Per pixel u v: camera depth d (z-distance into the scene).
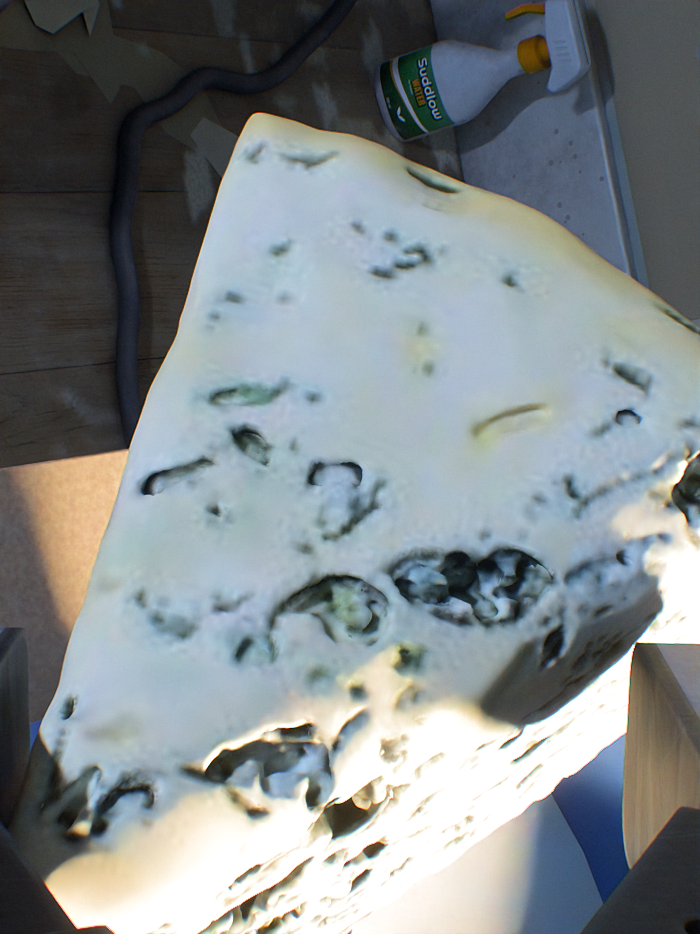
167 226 1.609
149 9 1.633
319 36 1.779
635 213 1.870
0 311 1.448
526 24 1.901
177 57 1.652
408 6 1.939
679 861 0.113
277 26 1.768
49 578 0.457
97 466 0.475
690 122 1.822
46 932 0.101
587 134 1.873
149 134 1.609
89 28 1.564
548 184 1.907
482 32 1.934
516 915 0.380
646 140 1.853
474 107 1.824
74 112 1.543
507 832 0.382
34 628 0.451
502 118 1.931
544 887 0.389
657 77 1.839
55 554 0.460
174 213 1.618
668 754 0.163
